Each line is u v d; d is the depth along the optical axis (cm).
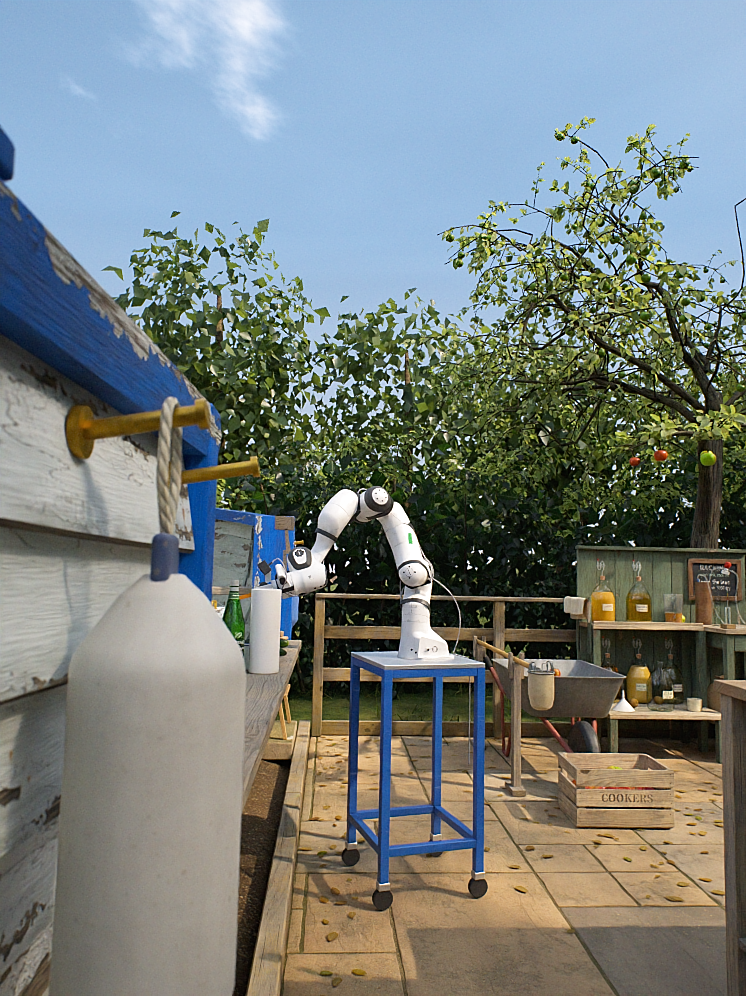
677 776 437.7
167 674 48.2
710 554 542.8
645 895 273.8
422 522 793.8
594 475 2034.0
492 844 321.8
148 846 47.0
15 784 51.1
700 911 262.1
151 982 46.4
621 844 326.5
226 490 721.7
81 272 50.1
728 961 205.4
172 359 1841.2
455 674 272.0
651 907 264.3
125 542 64.0
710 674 535.0
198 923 48.1
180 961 47.3
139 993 46.1
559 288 615.0
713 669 535.1
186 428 78.7
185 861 47.9
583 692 420.0
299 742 458.0
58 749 58.1
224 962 50.3
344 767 440.9
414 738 521.2
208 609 53.4
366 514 290.4
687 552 541.9
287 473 704.6
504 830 339.8
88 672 48.8
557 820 354.6
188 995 47.5
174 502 56.2
